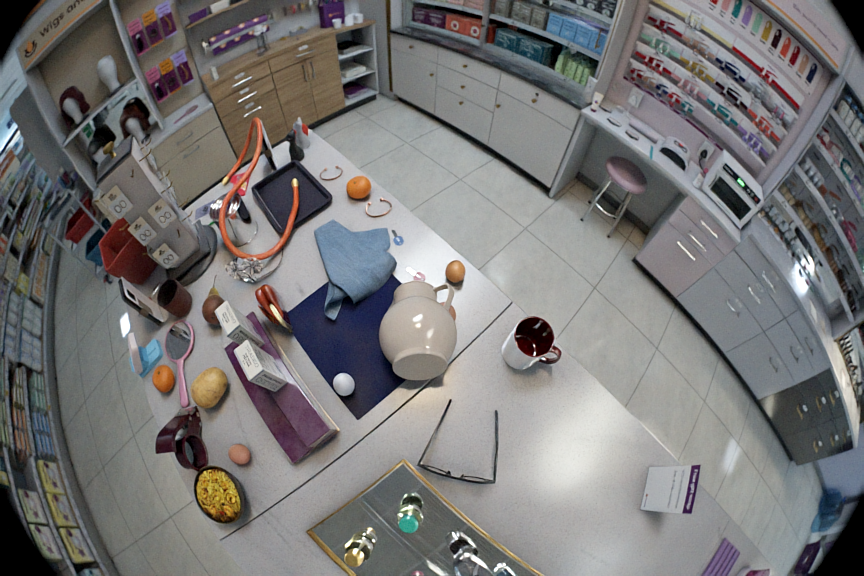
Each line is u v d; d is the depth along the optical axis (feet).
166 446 1.173
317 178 2.831
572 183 7.332
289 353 1.972
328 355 1.979
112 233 1.880
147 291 2.116
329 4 5.610
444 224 6.417
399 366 1.644
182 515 2.987
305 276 2.283
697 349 5.072
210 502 1.206
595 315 5.483
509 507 1.511
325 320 2.104
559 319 5.429
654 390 4.678
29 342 2.641
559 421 1.801
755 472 3.226
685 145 4.378
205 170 6.149
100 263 4.773
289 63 5.887
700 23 2.437
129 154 1.221
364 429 1.755
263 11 5.011
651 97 4.368
